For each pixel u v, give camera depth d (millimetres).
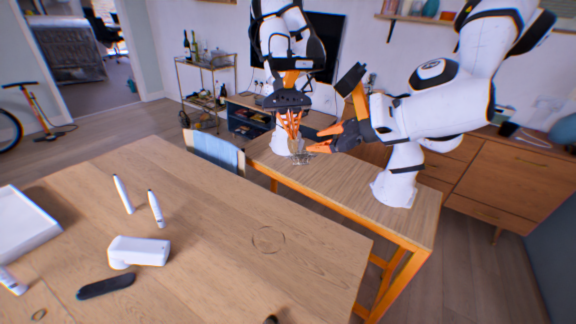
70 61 3679
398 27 1750
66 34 3509
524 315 1327
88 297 548
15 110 2344
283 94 602
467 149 1513
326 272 663
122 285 574
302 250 717
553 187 1368
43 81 2448
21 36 2201
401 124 414
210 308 560
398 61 1851
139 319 528
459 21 636
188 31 2858
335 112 2337
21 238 666
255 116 2572
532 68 1480
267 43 602
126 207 761
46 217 720
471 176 1574
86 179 900
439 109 376
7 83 2232
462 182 1621
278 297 595
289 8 729
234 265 657
